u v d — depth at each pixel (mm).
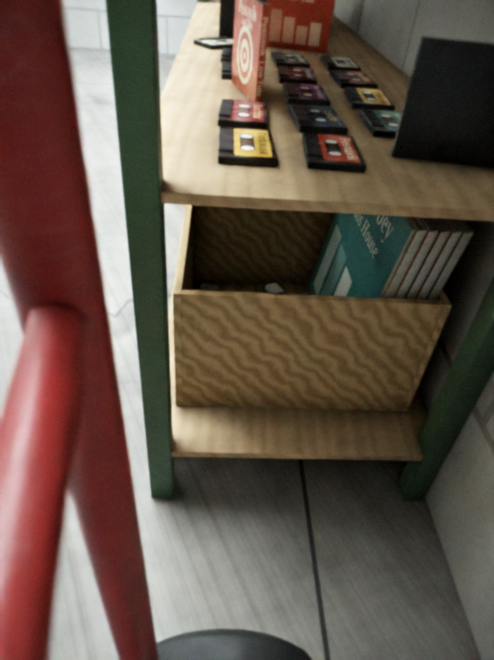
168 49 3375
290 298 656
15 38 89
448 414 679
